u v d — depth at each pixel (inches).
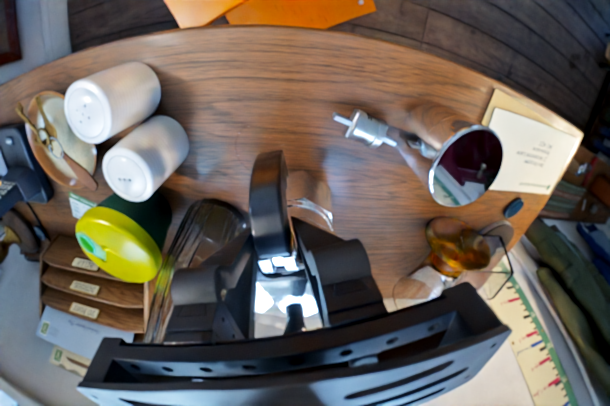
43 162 7.17
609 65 19.62
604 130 30.63
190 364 2.30
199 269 3.29
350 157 9.41
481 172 6.45
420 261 14.27
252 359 2.30
